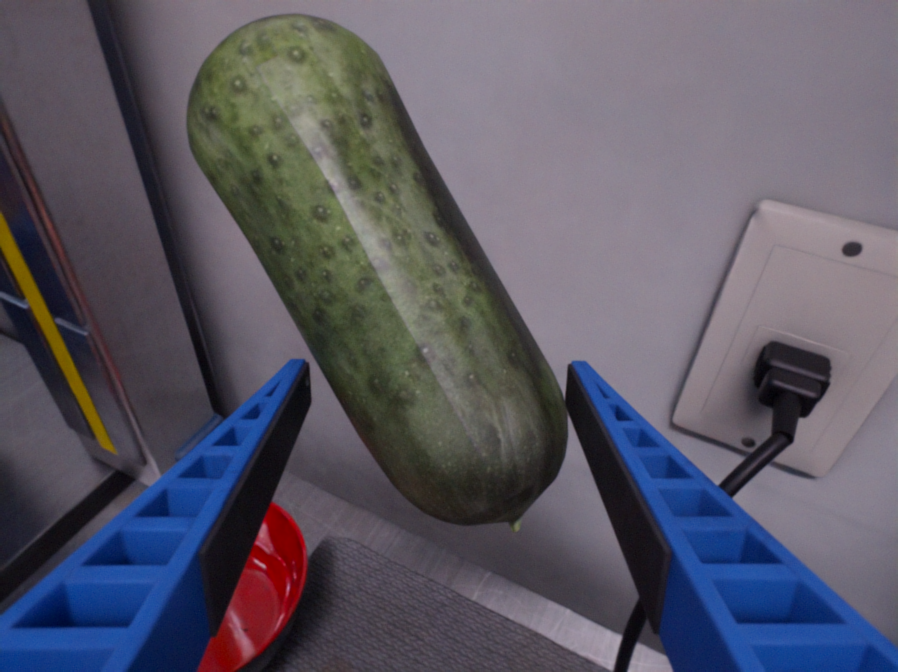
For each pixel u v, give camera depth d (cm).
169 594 8.5
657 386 30.8
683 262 26.4
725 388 28.2
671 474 12.2
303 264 15.0
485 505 15.1
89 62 29.7
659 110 23.4
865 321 23.7
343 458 48.4
